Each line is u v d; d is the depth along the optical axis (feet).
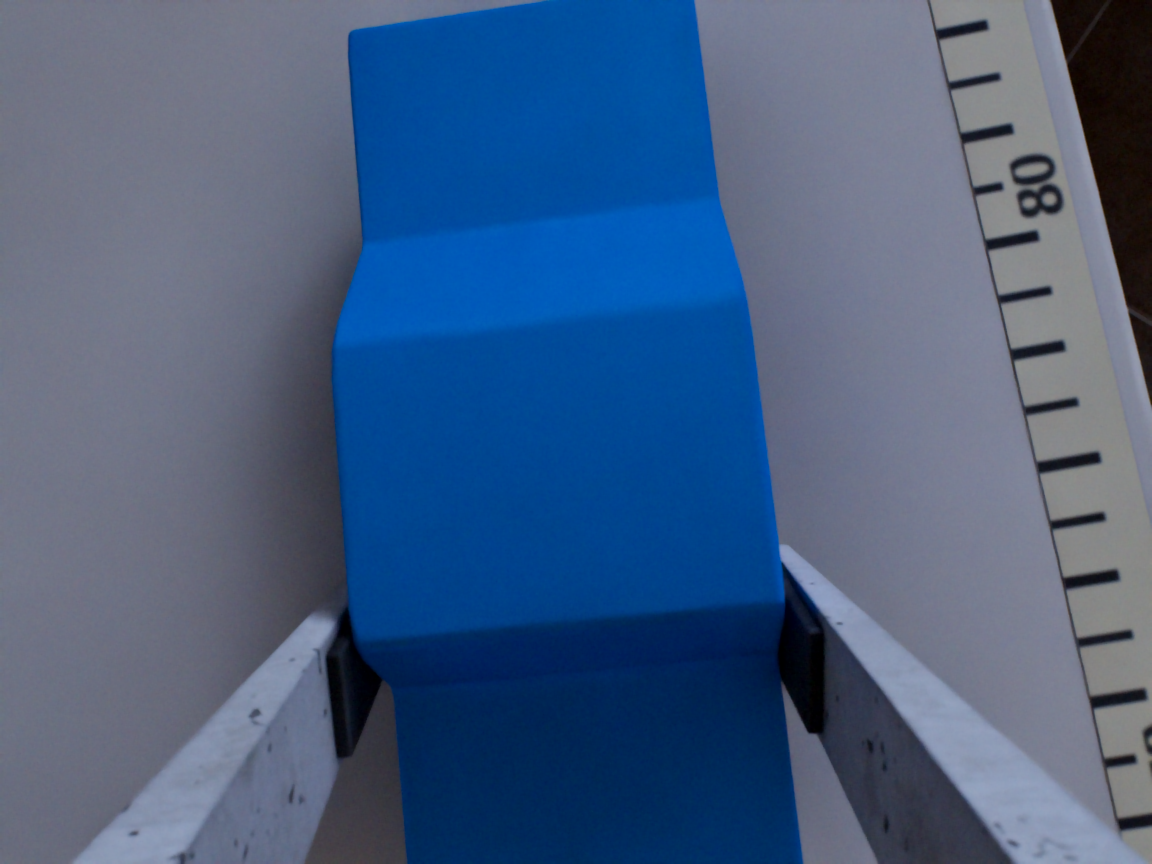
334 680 0.394
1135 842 0.516
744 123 0.576
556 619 0.397
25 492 0.596
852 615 0.389
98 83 0.619
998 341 0.550
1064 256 0.550
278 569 0.576
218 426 0.588
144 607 0.581
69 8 0.626
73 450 0.595
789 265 0.565
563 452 0.403
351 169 0.597
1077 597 0.531
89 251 0.608
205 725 0.319
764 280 0.566
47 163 0.617
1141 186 3.125
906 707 0.306
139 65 0.617
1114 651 0.526
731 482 0.396
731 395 0.399
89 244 0.608
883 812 0.324
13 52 0.627
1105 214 3.127
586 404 0.404
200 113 0.610
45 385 0.601
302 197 0.598
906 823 0.301
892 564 0.543
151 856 0.245
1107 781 0.521
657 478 0.399
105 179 0.612
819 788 0.535
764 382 0.560
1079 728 0.525
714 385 0.400
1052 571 0.534
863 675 0.339
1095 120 3.160
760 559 0.391
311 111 0.603
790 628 0.424
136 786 0.571
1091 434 0.539
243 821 0.290
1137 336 3.080
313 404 0.584
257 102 0.607
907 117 0.567
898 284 0.558
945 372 0.551
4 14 0.630
